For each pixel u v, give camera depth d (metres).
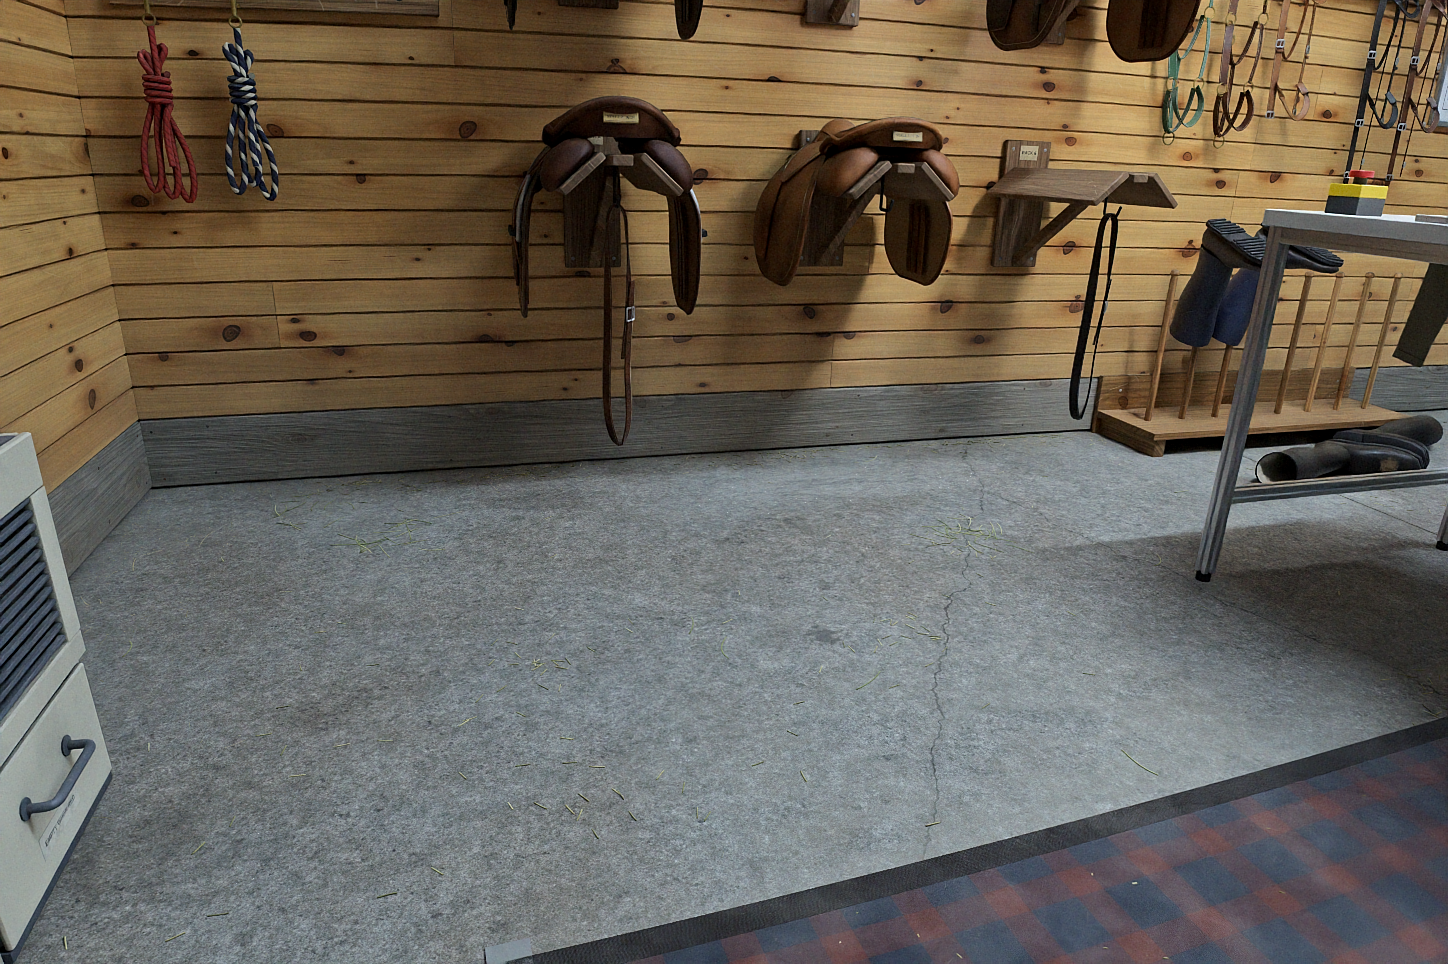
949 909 1.047
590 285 2.407
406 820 1.167
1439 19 2.782
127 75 1.957
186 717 1.361
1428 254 1.393
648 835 1.157
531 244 2.335
